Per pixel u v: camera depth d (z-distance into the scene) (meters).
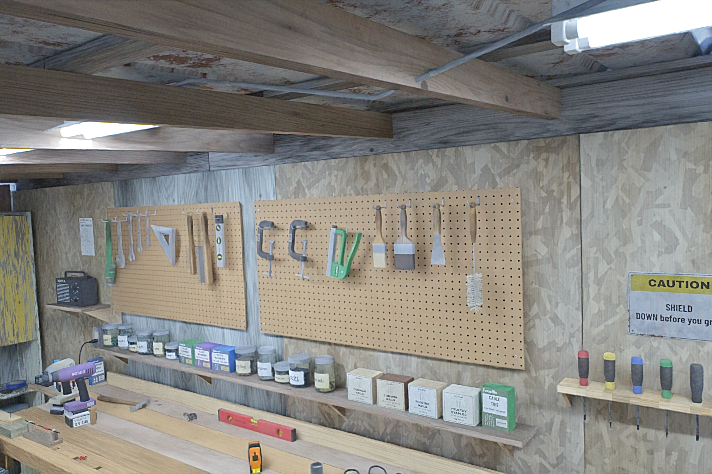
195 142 2.048
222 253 2.453
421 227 1.930
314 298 2.238
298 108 1.615
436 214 1.828
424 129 1.955
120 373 3.150
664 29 0.823
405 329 1.998
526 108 1.433
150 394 2.888
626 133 1.555
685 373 1.512
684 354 1.510
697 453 1.509
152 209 2.828
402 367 2.043
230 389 2.609
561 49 1.287
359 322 2.115
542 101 1.538
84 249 3.279
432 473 1.930
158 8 0.558
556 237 1.687
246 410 2.465
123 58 1.013
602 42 0.874
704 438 1.497
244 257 2.490
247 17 0.655
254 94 1.544
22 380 3.664
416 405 1.899
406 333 1.996
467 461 1.915
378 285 2.052
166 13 0.566
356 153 2.131
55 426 2.531
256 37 0.667
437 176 1.905
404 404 1.930
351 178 2.116
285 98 1.561
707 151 1.447
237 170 2.477
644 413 1.579
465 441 1.914
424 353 1.959
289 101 1.585
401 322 2.005
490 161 1.791
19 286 3.503
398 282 2.001
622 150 1.564
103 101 1.137
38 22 0.856
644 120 1.553
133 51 0.969
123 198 3.010
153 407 2.726
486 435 1.720
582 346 1.666
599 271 1.622
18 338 3.498
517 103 1.380
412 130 1.983
